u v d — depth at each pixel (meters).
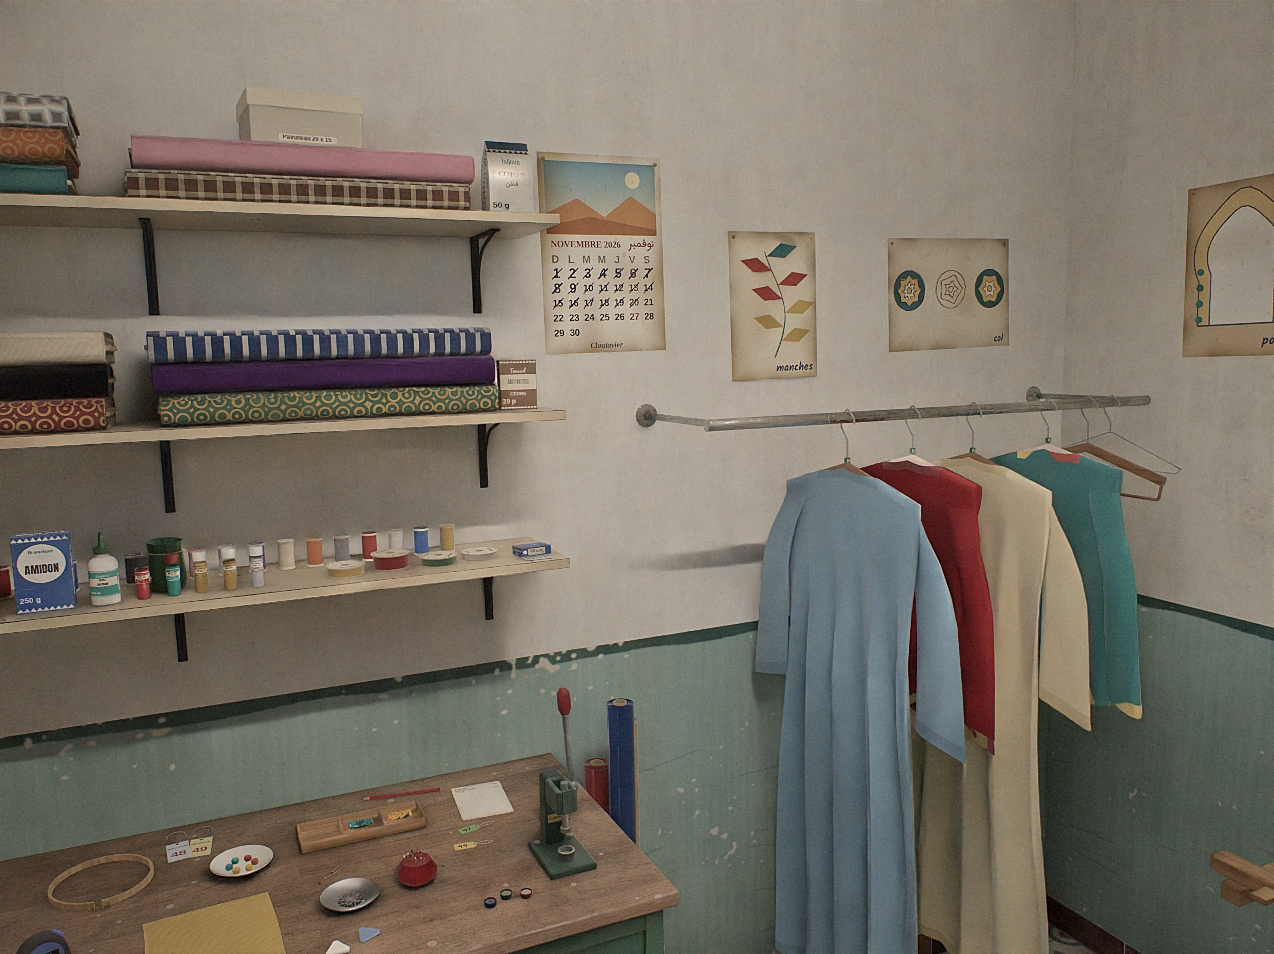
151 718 1.900
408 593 2.087
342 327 1.970
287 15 1.863
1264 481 2.308
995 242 2.661
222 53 1.824
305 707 2.022
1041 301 2.757
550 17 2.078
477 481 2.124
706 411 2.343
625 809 2.145
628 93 2.170
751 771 2.515
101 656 1.851
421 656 2.115
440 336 1.825
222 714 1.955
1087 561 2.243
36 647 1.803
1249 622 2.365
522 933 1.561
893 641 2.017
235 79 1.838
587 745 2.308
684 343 2.298
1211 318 2.396
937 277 2.590
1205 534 2.455
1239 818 2.423
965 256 2.622
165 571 1.698
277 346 1.702
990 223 2.647
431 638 2.120
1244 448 2.347
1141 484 2.614
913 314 2.569
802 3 2.329
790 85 2.340
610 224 2.186
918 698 1.973
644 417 2.262
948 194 2.576
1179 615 2.537
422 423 1.797
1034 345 2.764
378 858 1.802
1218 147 2.350
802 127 2.367
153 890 1.704
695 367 2.317
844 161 2.429
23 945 1.450
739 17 2.264
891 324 2.542
